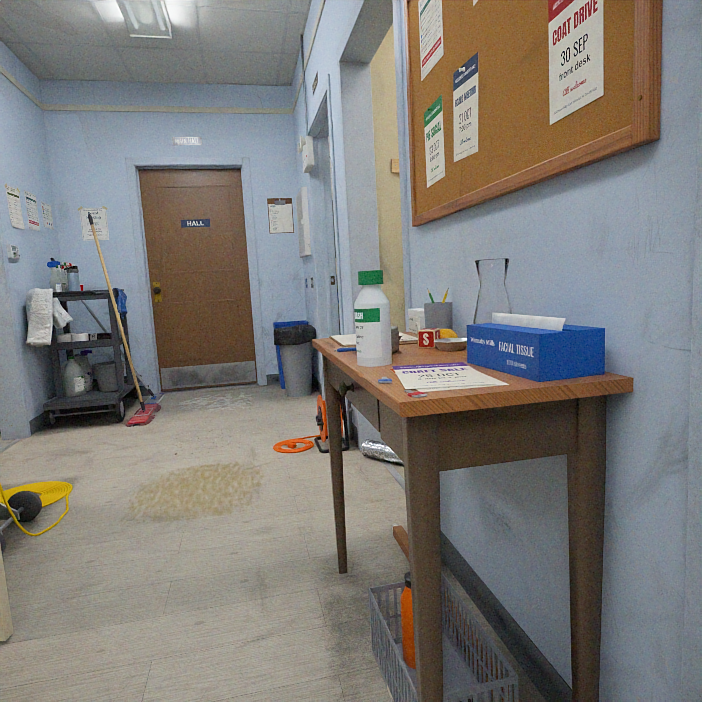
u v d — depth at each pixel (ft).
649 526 2.548
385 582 5.174
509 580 4.062
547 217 3.182
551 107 2.975
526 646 3.848
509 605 4.095
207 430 11.177
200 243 15.492
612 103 2.505
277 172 15.439
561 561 3.328
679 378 2.299
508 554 4.043
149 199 15.050
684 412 2.287
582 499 2.699
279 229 15.621
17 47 12.057
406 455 2.542
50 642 4.541
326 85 9.665
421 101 4.976
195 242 15.458
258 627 4.591
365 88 8.585
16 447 10.664
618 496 2.751
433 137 4.745
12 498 6.949
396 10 5.496
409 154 5.356
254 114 15.114
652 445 2.487
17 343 11.195
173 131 14.696
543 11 2.984
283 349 13.916
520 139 3.327
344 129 8.593
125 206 14.646
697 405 2.168
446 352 3.777
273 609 4.837
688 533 2.266
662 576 2.490
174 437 10.773
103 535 6.522
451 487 5.128
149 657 4.286
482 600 4.572
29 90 13.132
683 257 2.228
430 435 2.463
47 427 11.939
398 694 3.492
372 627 4.204
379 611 3.859
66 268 12.480
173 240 15.318
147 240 15.163
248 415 12.307
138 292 14.978
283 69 14.070
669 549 2.434
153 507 7.296
